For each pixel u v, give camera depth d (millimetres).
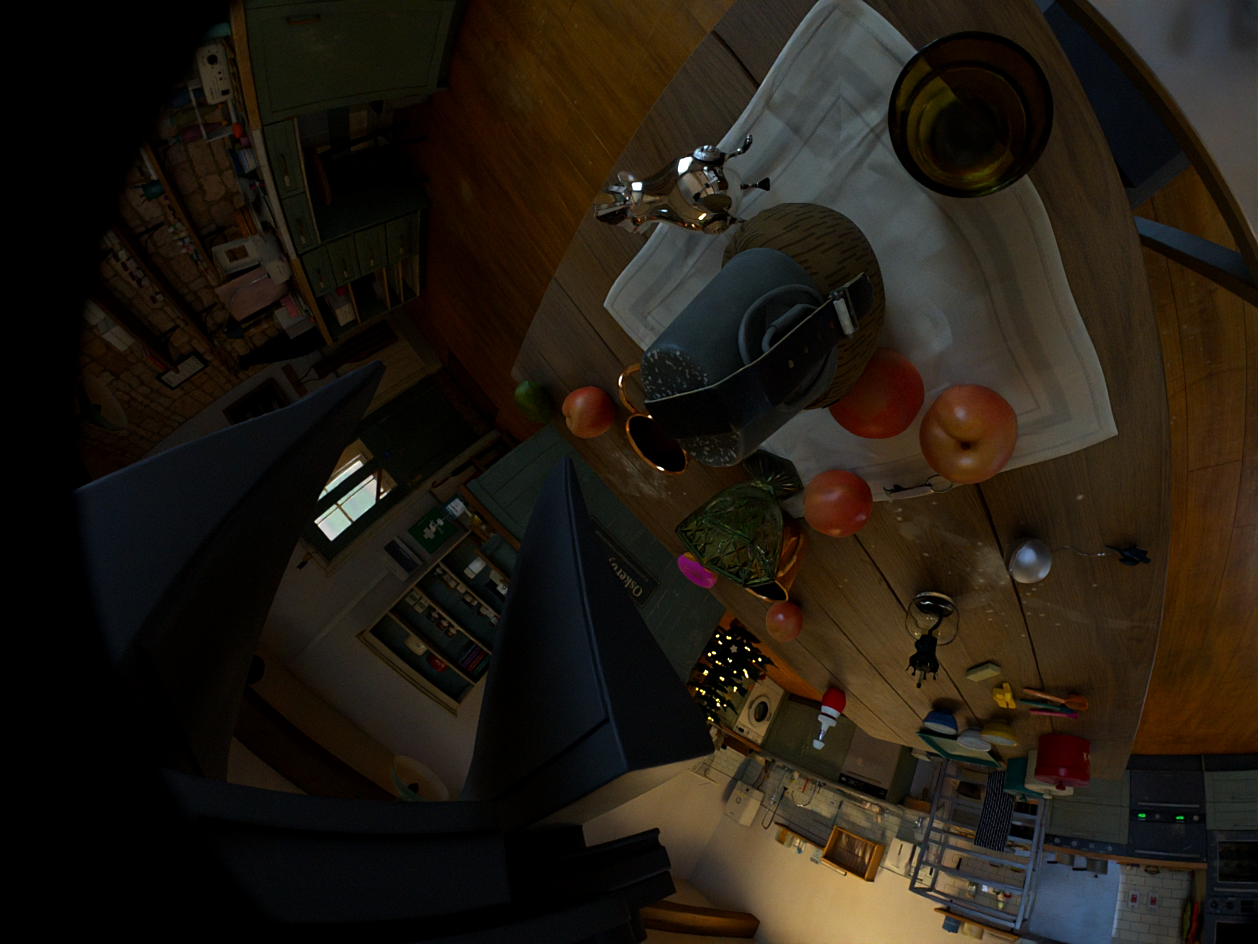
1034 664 480
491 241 1647
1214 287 539
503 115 1114
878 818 2898
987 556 392
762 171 254
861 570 529
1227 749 1326
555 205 1316
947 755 994
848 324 148
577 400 502
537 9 777
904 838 2728
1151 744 1704
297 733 1101
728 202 227
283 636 1694
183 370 1136
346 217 1313
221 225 908
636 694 54
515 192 1360
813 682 1043
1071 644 412
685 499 646
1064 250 193
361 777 1277
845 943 2084
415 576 2625
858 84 188
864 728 1195
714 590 886
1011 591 408
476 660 2605
